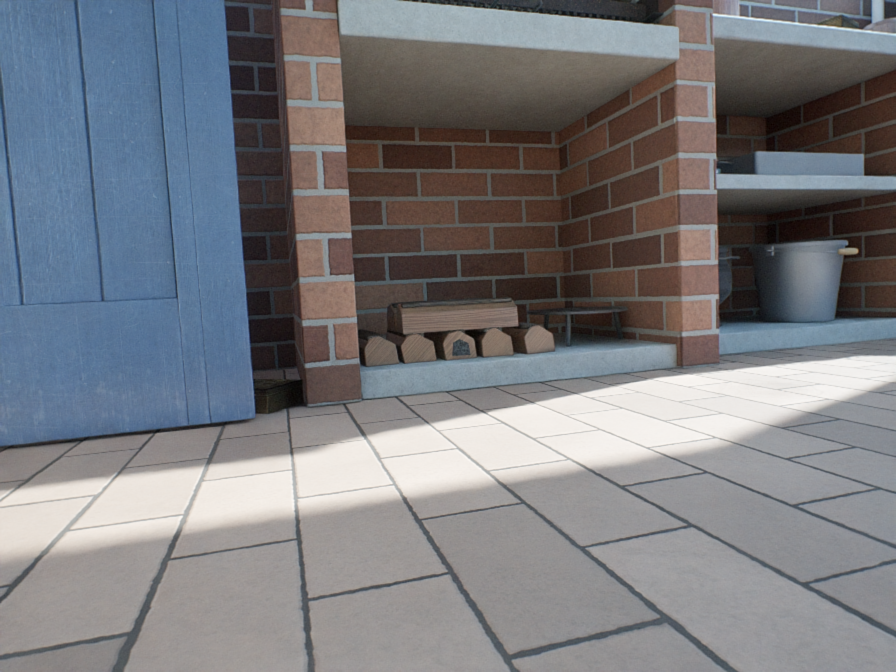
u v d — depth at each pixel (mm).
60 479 739
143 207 960
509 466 699
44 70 905
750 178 1596
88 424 944
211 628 381
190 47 960
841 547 447
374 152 1734
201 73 968
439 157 1791
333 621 382
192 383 990
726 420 868
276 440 889
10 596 437
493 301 1366
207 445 880
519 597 401
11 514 617
